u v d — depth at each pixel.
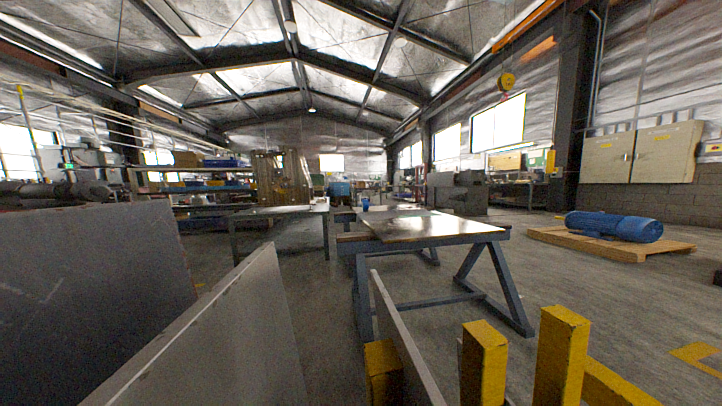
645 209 2.931
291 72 8.651
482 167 6.003
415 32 5.493
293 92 10.093
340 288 1.202
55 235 0.158
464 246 1.930
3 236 0.133
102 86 5.586
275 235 2.011
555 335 0.286
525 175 4.698
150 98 7.525
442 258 1.639
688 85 2.521
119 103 6.461
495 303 0.966
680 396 0.571
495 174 5.548
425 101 8.771
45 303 0.147
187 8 4.966
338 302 1.060
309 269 1.481
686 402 0.556
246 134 12.434
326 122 13.400
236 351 0.138
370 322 0.718
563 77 3.548
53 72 4.591
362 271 0.784
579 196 3.701
